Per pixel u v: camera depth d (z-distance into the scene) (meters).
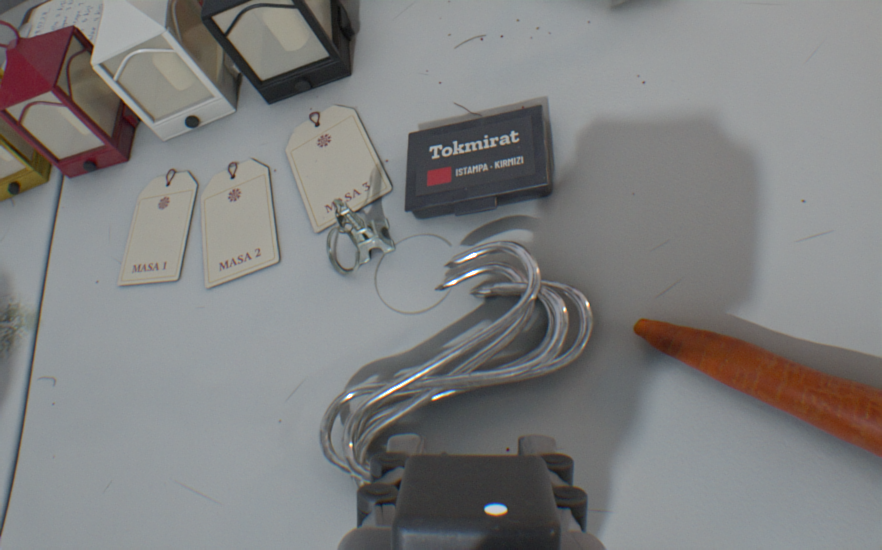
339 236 0.438
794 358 0.280
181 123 0.554
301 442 0.349
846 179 0.325
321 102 0.525
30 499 0.376
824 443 0.252
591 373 0.319
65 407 0.417
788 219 0.327
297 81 0.527
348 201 0.451
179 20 0.535
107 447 0.385
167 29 0.500
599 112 0.424
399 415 0.325
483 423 0.322
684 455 0.273
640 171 0.385
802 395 0.252
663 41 0.438
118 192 0.545
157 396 0.401
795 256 0.312
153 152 0.561
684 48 0.428
